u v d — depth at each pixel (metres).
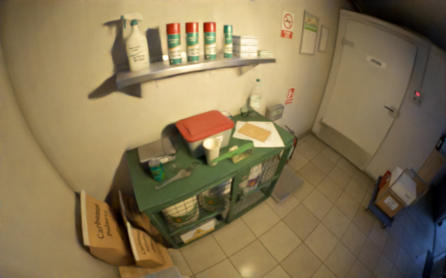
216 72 1.009
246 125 1.176
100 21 0.492
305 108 1.994
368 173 1.675
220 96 1.136
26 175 0.379
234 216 1.400
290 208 1.466
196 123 0.908
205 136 0.825
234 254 1.128
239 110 1.318
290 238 1.200
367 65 1.282
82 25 0.448
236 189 0.959
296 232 1.241
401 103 1.016
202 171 0.838
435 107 0.522
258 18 0.912
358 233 1.052
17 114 0.373
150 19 0.622
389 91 1.112
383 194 0.991
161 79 0.845
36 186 0.437
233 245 1.198
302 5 1.002
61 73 0.502
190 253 1.132
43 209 0.426
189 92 0.989
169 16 0.661
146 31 0.650
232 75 1.087
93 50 0.553
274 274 0.942
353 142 1.808
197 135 0.824
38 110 0.490
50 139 0.602
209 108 1.144
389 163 1.320
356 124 1.703
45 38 0.352
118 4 0.490
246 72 1.035
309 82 1.708
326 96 2.095
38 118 0.506
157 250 0.959
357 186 1.557
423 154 0.772
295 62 1.369
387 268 0.547
